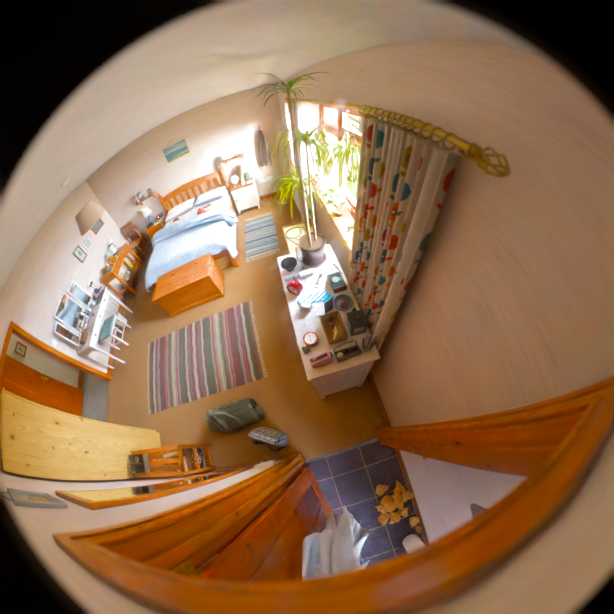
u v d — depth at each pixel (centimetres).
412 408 126.6
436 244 61.3
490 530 9.3
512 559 5.6
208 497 48.7
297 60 41.8
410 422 136.0
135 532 17.2
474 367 61.0
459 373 70.4
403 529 155.0
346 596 7.5
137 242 292.9
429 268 70.4
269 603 7.1
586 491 5.5
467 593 5.1
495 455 36.6
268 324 248.8
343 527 77.5
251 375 224.0
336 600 7.2
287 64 48.0
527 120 12.1
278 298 263.3
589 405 14.1
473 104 19.6
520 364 41.1
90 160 45.7
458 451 53.6
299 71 77.7
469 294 54.6
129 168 175.6
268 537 54.3
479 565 6.1
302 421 204.2
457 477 82.6
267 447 194.1
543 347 33.0
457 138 24.9
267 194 366.0
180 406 210.6
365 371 158.0
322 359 120.9
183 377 224.6
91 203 64.6
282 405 211.0
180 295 234.8
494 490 54.2
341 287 143.5
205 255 240.5
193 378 223.8
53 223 86.3
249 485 71.0
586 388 17.7
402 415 149.7
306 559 53.5
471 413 66.9
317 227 257.0
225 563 29.6
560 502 6.5
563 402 22.1
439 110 28.9
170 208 298.6
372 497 171.7
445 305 68.4
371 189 70.0
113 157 134.2
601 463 6.1
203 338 244.6
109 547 9.7
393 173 54.1
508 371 45.9
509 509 10.3
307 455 190.7
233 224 288.4
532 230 26.9
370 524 160.0
